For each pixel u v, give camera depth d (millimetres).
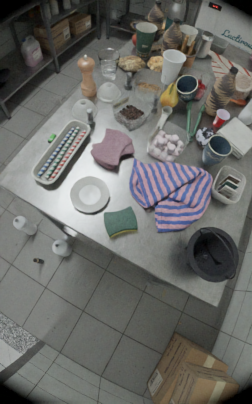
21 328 1146
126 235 538
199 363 892
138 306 1255
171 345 1128
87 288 1273
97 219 548
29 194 561
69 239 1382
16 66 1760
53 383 783
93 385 942
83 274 1304
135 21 2186
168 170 578
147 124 687
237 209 591
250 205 1585
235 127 673
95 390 900
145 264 513
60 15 1617
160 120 678
